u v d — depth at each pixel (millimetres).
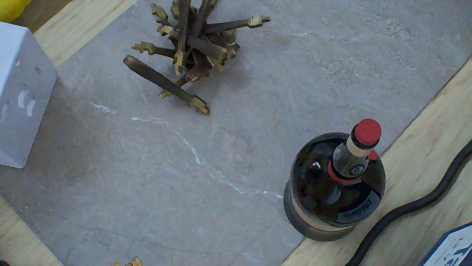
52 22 490
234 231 439
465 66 496
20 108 414
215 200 446
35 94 435
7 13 464
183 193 447
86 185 445
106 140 457
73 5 496
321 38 496
